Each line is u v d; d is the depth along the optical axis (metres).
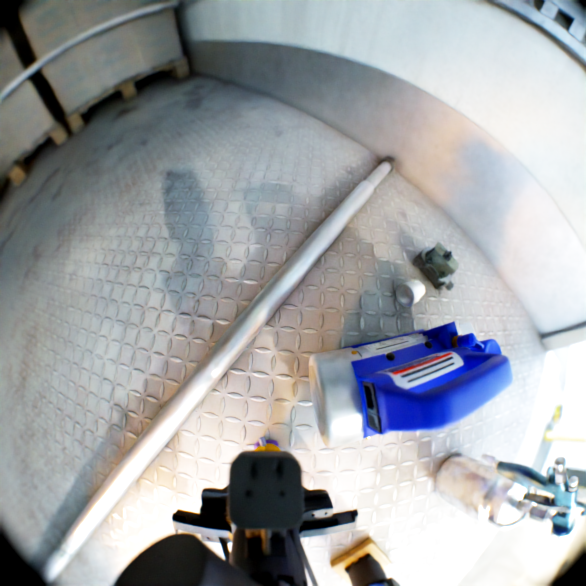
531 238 0.301
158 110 0.690
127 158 0.514
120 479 0.160
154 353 0.292
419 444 0.259
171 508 0.183
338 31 0.344
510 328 0.359
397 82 0.355
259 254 0.385
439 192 0.470
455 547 0.146
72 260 0.343
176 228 0.398
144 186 0.452
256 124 0.602
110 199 0.430
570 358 1.265
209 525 0.093
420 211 0.479
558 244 0.240
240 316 0.297
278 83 0.638
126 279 0.340
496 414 0.273
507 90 0.183
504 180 0.300
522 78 0.142
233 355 0.274
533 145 0.204
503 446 0.240
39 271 0.315
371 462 0.248
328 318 0.345
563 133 0.133
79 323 0.287
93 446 0.197
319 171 0.503
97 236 0.377
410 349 0.207
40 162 0.581
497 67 0.167
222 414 0.267
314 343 0.326
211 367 0.257
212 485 0.215
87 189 0.450
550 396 0.277
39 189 0.464
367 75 0.396
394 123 0.446
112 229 0.388
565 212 0.202
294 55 0.492
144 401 0.256
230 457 0.240
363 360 0.201
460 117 0.301
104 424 0.221
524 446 0.230
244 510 0.072
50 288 0.304
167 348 0.298
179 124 0.607
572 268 0.222
